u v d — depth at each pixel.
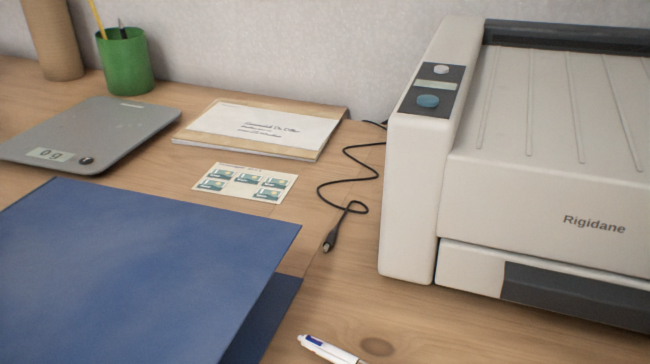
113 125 0.822
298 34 0.903
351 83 0.918
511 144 0.476
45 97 0.949
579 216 0.450
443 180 0.473
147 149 0.797
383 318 0.514
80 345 0.395
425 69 0.556
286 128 0.841
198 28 0.957
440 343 0.490
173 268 0.465
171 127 0.861
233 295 0.437
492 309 0.528
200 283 0.449
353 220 0.650
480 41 0.664
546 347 0.490
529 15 0.781
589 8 0.755
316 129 0.839
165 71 1.026
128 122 0.832
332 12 0.866
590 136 0.491
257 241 0.498
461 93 0.509
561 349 0.489
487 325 0.510
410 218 0.504
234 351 0.477
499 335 0.500
